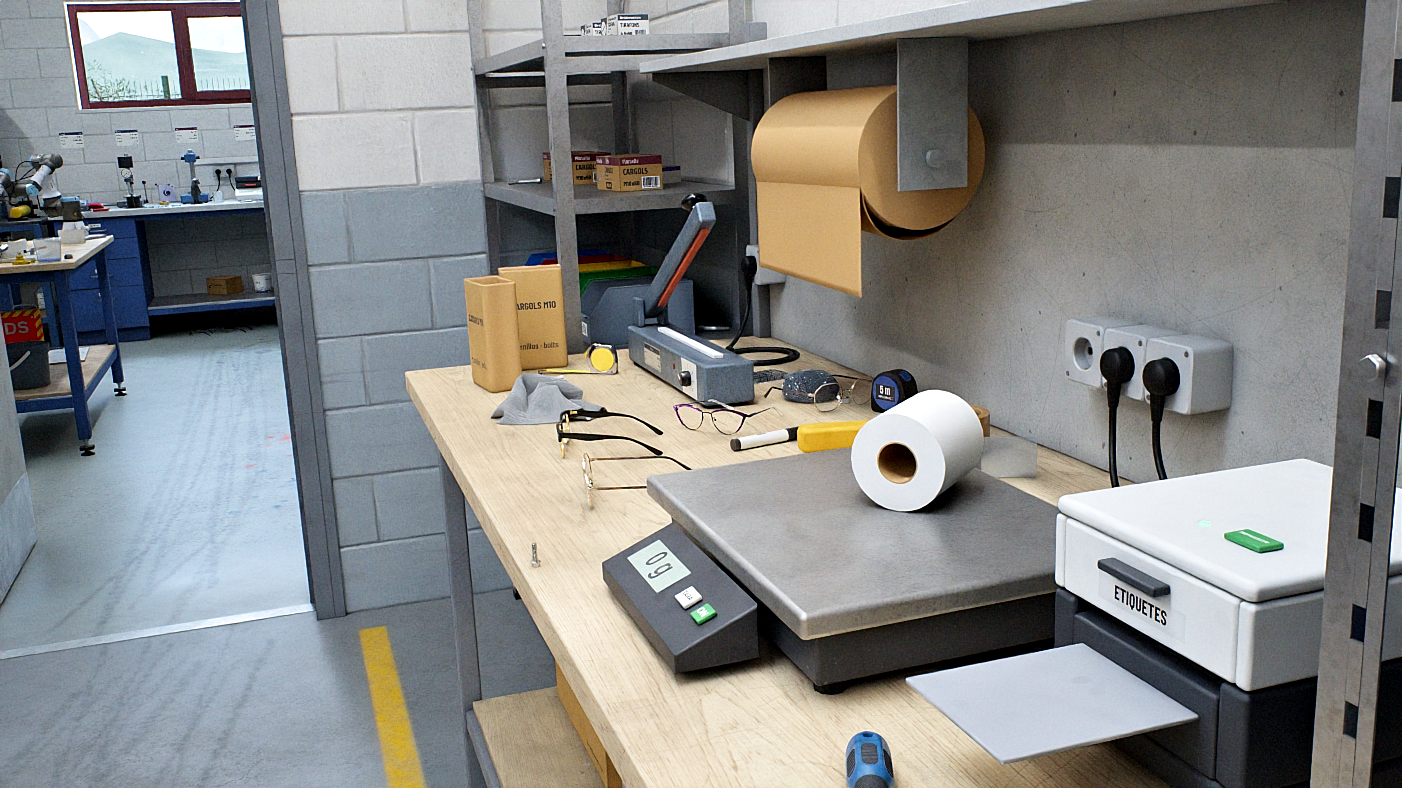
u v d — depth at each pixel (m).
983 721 0.802
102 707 3.073
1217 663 0.777
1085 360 1.512
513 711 2.461
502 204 3.507
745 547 1.099
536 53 2.579
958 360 1.877
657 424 1.905
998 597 1.001
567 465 1.700
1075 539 0.907
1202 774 0.806
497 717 2.439
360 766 2.734
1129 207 1.463
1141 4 1.168
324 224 3.366
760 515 1.183
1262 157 1.259
